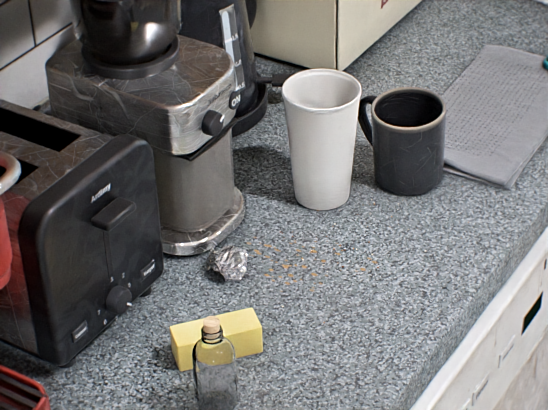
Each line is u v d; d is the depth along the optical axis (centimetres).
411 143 144.0
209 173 153.9
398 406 124.4
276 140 159.2
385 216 146.1
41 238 116.4
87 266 123.7
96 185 121.0
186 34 152.4
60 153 124.1
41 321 122.4
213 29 152.9
